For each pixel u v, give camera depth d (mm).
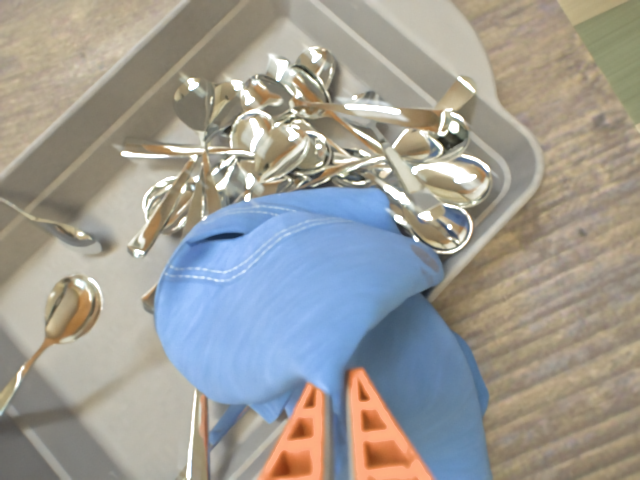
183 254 194
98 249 280
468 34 233
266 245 181
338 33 277
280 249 170
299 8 289
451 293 277
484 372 268
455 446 208
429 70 243
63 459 249
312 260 152
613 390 262
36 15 327
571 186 281
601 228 276
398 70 263
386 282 135
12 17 329
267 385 134
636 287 269
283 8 297
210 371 177
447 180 231
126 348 280
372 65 274
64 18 325
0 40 327
